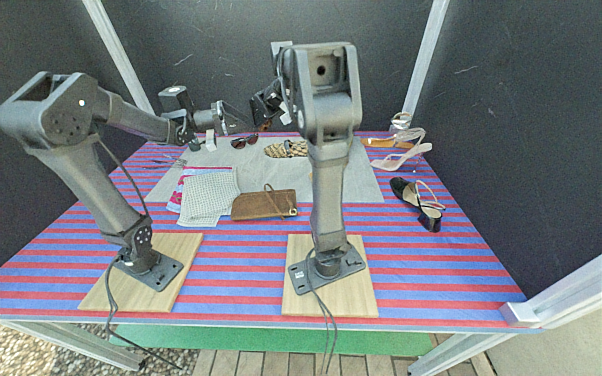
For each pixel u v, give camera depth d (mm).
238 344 871
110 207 425
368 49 899
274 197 733
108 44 883
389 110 1063
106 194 414
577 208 398
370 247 602
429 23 825
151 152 1030
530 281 483
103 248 623
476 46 640
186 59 945
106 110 395
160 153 1021
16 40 617
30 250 624
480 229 624
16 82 617
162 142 540
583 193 389
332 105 305
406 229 646
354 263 539
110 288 516
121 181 863
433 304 486
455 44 732
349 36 872
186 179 720
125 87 981
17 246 619
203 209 700
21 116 305
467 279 527
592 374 635
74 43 769
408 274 540
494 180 577
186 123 574
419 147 791
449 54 763
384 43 884
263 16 839
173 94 552
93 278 554
